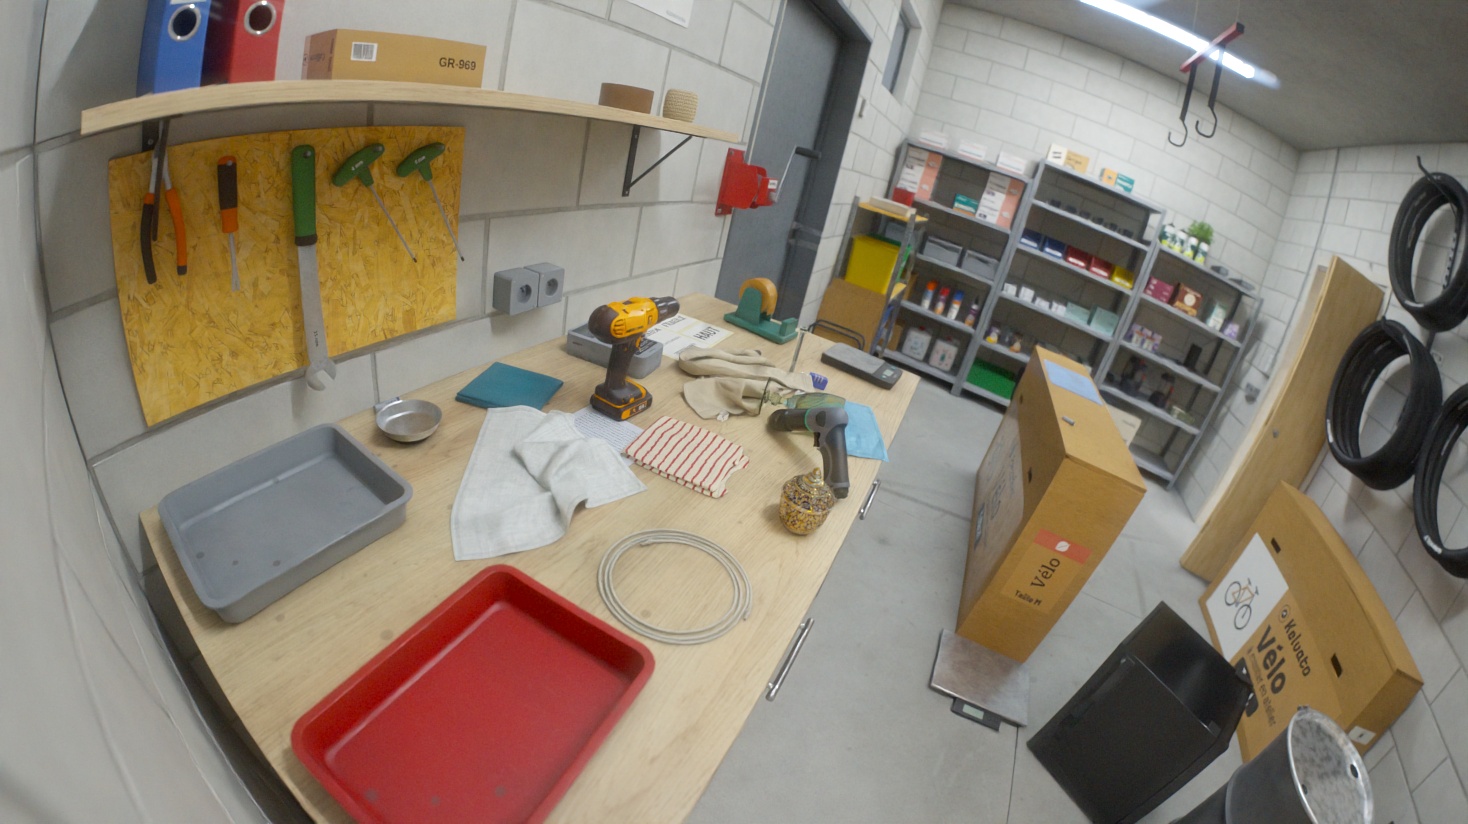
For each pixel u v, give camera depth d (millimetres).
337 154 587
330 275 658
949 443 3319
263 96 335
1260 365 2782
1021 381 2722
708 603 645
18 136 124
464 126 771
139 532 476
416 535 620
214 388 542
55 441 222
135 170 337
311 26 468
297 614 467
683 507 798
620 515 751
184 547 441
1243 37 1621
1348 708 871
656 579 661
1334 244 1961
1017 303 4027
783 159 2360
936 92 3719
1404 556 1003
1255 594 1795
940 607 1992
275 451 608
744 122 1595
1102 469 1427
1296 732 695
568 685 499
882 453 1075
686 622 612
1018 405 2558
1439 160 779
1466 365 734
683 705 513
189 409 524
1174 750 1005
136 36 258
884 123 3133
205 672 610
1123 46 2742
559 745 440
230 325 538
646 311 910
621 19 951
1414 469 1019
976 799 1275
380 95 446
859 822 1192
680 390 1127
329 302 673
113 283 368
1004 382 3957
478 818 358
